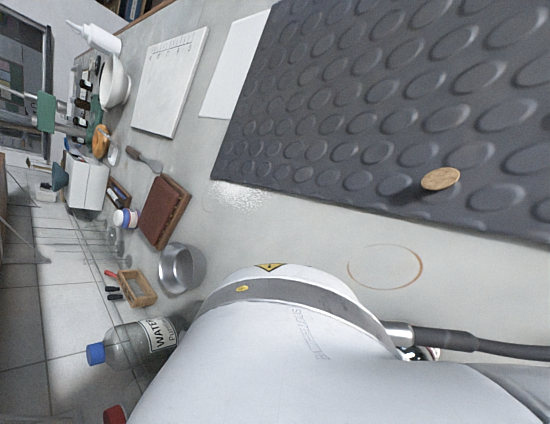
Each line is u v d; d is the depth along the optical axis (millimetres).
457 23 132
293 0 210
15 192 903
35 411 290
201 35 310
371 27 164
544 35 111
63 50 1013
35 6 896
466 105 131
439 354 135
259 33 244
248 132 256
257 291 80
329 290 77
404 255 156
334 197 187
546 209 112
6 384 306
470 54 129
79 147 1004
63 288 504
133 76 513
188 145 353
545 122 111
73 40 1005
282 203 228
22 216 743
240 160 266
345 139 180
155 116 421
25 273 509
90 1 950
